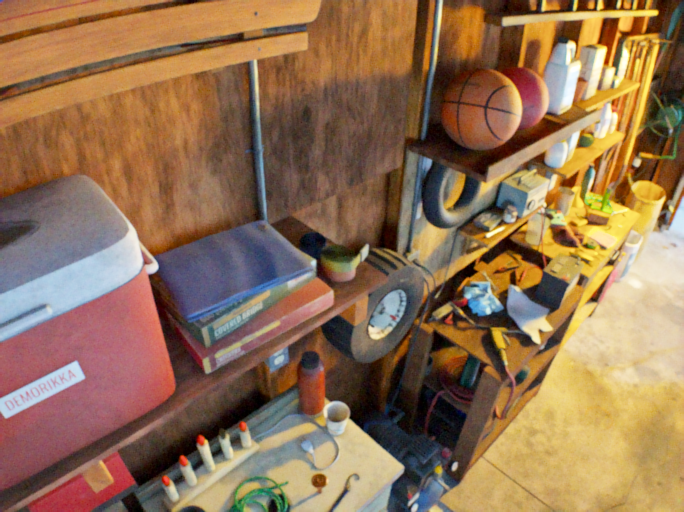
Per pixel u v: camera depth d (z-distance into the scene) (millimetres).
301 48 762
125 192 846
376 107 1228
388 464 1422
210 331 793
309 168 1162
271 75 953
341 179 1266
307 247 1082
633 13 2134
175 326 853
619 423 2421
